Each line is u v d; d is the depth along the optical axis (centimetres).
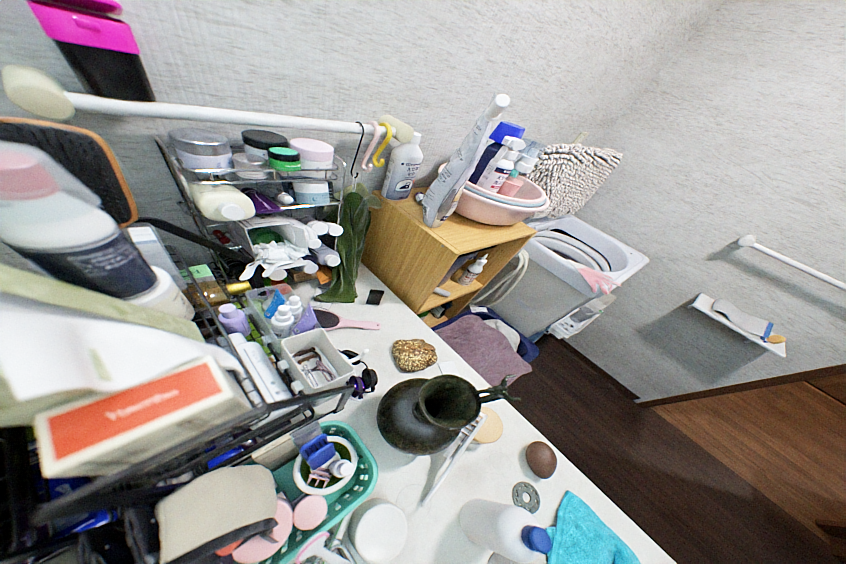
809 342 106.2
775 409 196.9
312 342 43.7
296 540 37.4
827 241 93.4
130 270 24.9
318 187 52.0
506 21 55.2
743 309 115.5
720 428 169.9
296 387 36.8
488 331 118.8
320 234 58.2
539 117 87.4
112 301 24.7
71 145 26.6
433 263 68.6
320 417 50.1
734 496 138.7
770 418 188.5
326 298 74.4
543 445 56.3
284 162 42.8
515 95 73.7
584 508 52.9
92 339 20.0
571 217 142.8
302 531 39.1
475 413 39.9
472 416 39.7
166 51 34.7
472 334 115.3
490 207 66.9
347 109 52.9
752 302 112.7
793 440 178.7
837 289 96.1
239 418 21.9
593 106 99.1
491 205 66.2
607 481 127.5
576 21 64.2
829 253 94.1
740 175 100.7
